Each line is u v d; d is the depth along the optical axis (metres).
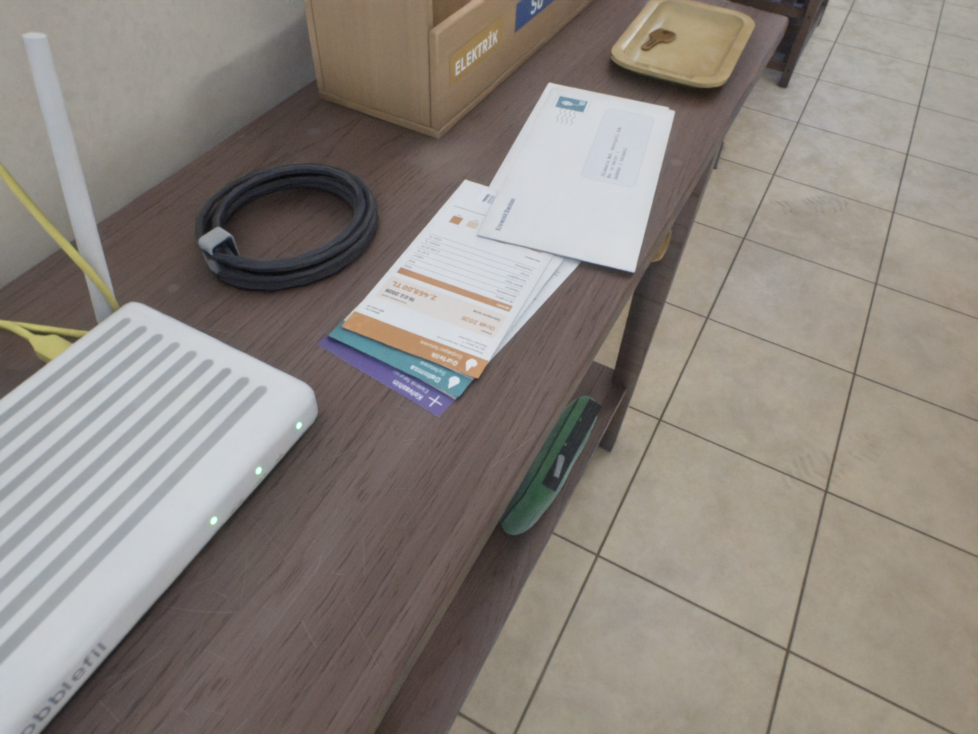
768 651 1.088
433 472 0.351
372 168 0.520
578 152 0.540
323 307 0.423
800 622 1.120
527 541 0.974
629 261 0.457
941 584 1.175
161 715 0.273
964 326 1.590
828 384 1.455
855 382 1.462
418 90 0.526
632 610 1.120
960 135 2.147
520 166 0.523
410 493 0.343
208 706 0.276
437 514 0.336
